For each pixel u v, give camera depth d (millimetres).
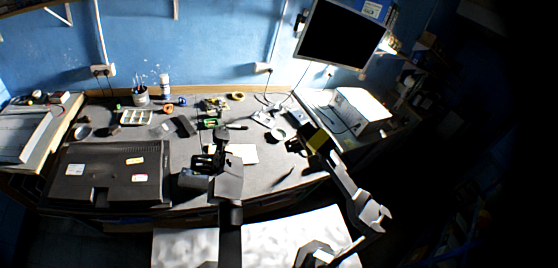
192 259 478
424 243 775
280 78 1296
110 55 828
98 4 632
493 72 1393
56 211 393
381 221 277
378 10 790
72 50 716
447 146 2318
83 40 712
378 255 940
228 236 242
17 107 609
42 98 730
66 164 493
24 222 575
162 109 963
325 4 554
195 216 888
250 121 1008
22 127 524
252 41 1034
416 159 2012
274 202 1107
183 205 568
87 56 776
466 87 2152
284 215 1284
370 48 711
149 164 608
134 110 888
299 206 1362
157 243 496
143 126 834
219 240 234
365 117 927
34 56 620
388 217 280
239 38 999
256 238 578
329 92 1465
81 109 859
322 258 435
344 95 1096
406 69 1652
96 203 453
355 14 581
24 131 514
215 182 298
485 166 815
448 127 2468
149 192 520
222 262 206
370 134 1061
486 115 1468
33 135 486
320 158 425
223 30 941
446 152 2290
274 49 1089
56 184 417
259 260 506
